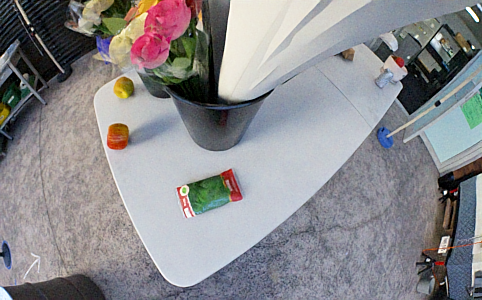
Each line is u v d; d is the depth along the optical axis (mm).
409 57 2467
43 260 741
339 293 957
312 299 940
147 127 474
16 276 532
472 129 787
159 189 415
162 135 469
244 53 135
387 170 1412
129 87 468
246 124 358
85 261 852
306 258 1055
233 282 961
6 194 808
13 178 897
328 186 1270
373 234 1152
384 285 971
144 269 921
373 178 1352
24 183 924
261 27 93
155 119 486
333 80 656
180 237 380
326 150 511
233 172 453
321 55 107
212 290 928
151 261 949
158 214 393
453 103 771
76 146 1153
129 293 836
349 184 1298
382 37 536
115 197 1064
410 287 937
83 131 1210
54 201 954
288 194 447
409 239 1150
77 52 1478
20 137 1071
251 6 83
